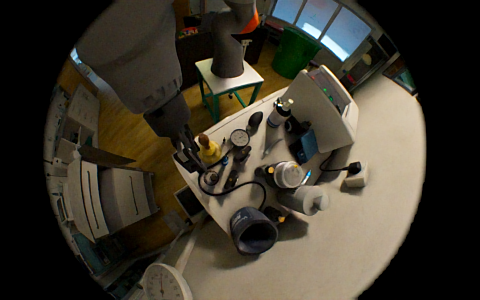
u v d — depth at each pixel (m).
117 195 0.399
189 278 0.220
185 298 0.065
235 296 0.106
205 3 1.046
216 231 0.628
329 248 0.116
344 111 0.347
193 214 0.893
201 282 0.190
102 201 0.325
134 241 0.692
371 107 0.303
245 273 0.192
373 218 0.067
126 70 0.053
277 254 0.213
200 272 0.255
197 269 0.280
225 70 0.562
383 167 0.109
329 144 0.351
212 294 0.124
